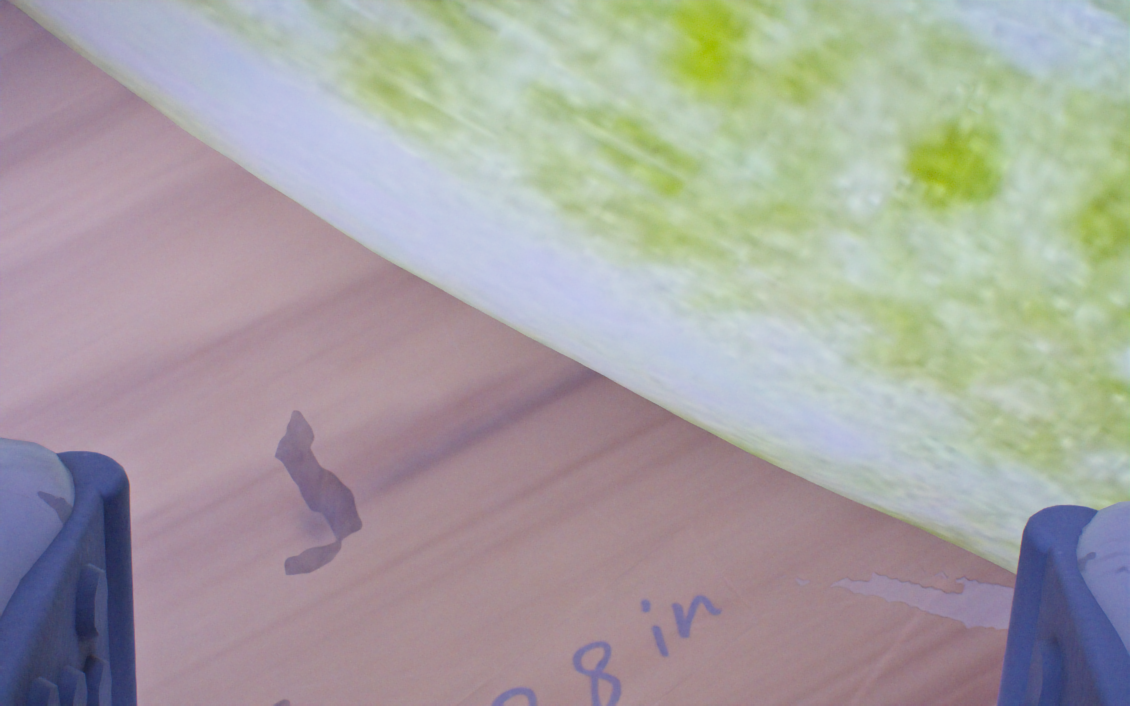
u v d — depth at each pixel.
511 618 0.235
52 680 0.093
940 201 0.174
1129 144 0.175
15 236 0.214
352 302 0.222
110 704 0.104
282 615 0.230
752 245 0.175
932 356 0.178
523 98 0.171
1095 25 0.176
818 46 0.171
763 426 0.189
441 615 0.233
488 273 0.183
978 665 0.247
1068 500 0.185
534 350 0.227
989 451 0.183
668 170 0.173
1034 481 0.184
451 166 0.174
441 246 0.182
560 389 0.229
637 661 0.239
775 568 0.239
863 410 0.183
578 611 0.236
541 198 0.174
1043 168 0.174
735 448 0.234
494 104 0.171
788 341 0.180
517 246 0.178
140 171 0.215
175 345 0.220
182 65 0.175
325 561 0.229
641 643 0.238
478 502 0.230
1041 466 0.183
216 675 0.230
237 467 0.224
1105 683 0.090
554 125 0.171
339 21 0.169
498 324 0.226
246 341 0.221
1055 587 0.098
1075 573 0.098
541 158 0.173
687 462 0.234
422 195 0.177
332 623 0.231
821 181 0.173
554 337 0.189
